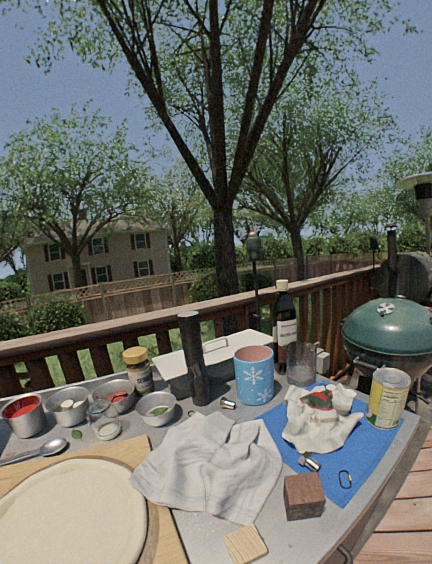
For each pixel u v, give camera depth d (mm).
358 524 292
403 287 1470
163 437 390
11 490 207
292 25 2052
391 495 676
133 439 367
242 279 8066
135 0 2472
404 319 792
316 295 1490
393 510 607
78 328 817
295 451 321
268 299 1236
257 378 460
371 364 856
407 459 831
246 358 549
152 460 313
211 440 338
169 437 383
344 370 1845
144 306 6666
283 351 576
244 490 249
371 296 2102
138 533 178
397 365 761
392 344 772
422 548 421
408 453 864
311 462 274
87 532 172
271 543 175
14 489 203
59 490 226
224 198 4365
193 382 480
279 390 522
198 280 6926
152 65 3037
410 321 772
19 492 202
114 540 168
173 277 7034
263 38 1934
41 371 710
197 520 215
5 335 3753
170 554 161
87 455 313
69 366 752
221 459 305
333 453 297
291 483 222
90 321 5721
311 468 268
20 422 332
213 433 359
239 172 3873
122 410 467
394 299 962
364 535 547
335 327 1687
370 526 575
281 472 284
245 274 8507
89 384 545
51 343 685
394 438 287
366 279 1939
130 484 249
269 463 285
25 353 634
